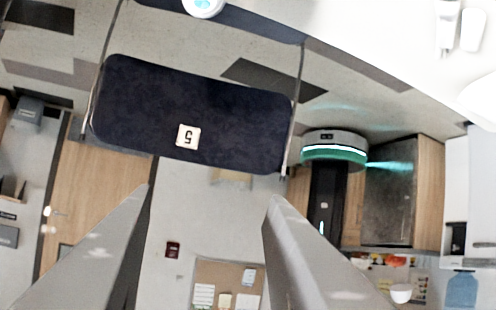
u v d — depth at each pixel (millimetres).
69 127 3295
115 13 807
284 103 922
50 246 3070
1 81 2646
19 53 2095
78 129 3330
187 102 880
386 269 3186
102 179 3370
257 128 913
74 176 3260
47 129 3209
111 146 3447
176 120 872
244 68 2032
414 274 2850
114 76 812
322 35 370
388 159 2718
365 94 2079
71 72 2363
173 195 3651
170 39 1811
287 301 59
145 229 67
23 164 3070
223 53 1894
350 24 340
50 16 1638
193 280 3589
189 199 3714
